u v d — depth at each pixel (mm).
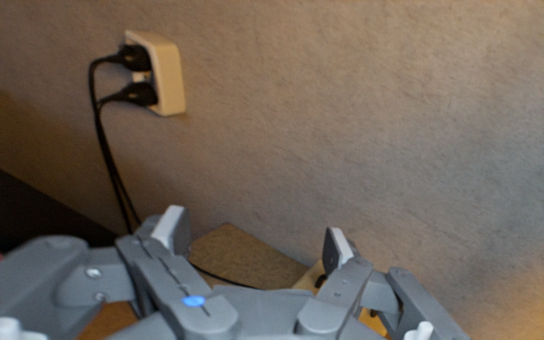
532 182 470
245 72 522
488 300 628
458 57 412
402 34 418
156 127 657
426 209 557
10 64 693
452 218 550
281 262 726
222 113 583
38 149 842
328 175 584
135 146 711
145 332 77
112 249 108
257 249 726
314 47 464
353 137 524
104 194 860
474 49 401
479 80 418
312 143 557
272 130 569
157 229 119
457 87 432
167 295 82
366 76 463
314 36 455
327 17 436
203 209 758
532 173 463
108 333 501
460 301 654
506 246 546
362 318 540
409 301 127
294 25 456
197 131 627
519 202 494
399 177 538
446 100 446
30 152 862
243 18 474
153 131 667
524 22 370
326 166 574
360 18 423
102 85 641
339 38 446
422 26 405
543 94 404
